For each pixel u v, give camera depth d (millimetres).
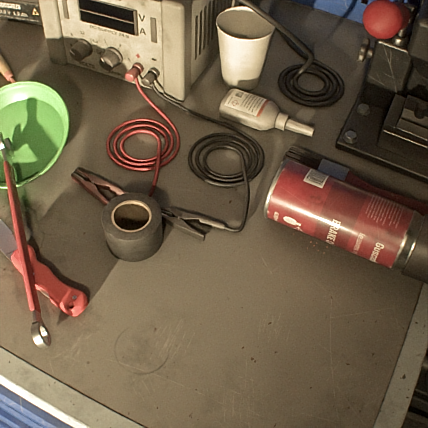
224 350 537
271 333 549
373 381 520
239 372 524
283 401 508
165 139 692
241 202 643
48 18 715
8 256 581
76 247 600
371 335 549
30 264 563
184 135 702
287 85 755
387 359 534
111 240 573
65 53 760
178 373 522
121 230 568
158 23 655
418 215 560
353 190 573
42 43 809
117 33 694
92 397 504
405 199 638
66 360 524
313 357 535
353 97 756
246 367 527
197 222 623
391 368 528
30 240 603
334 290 579
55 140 657
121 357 529
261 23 722
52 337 538
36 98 677
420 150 658
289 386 517
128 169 665
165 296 570
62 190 645
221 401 507
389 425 494
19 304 557
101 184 641
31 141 660
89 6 675
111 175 660
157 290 573
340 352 538
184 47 666
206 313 560
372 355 536
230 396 510
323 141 704
